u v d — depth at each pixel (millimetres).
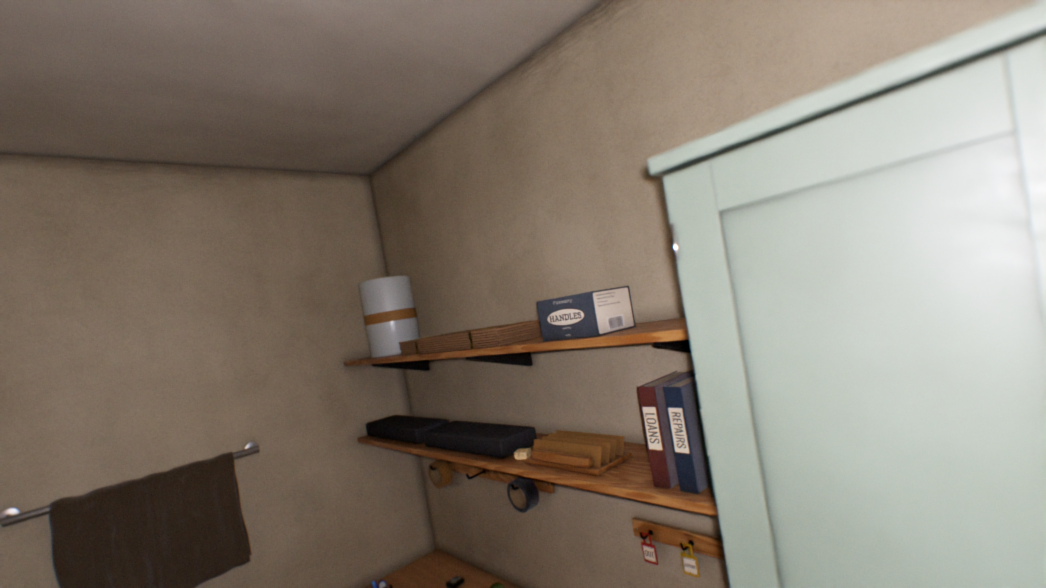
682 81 1125
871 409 479
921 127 416
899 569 480
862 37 874
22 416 1468
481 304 1792
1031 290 388
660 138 1185
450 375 2010
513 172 1573
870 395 478
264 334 1924
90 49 1096
